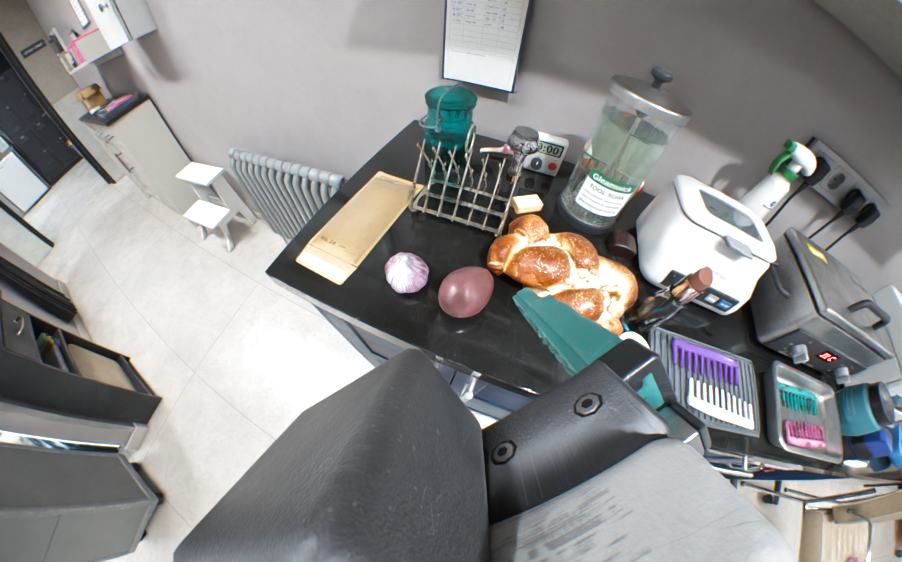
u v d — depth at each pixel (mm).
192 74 704
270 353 1120
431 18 410
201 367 1035
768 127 291
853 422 181
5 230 823
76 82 1058
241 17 482
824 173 246
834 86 172
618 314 305
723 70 276
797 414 243
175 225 1525
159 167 1122
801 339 247
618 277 318
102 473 493
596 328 67
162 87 816
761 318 313
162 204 1649
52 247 1316
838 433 191
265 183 893
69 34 562
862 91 141
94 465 489
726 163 384
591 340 64
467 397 355
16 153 1222
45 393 386
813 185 273
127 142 886
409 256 331
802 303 240
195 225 1504
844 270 244
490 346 314
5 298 467
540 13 344
